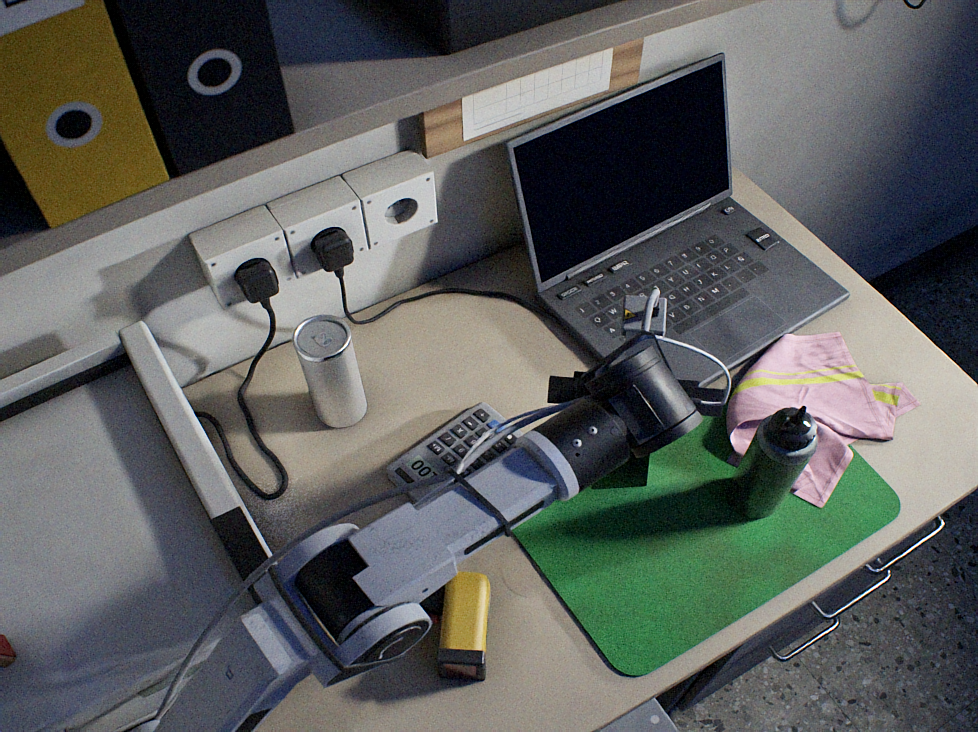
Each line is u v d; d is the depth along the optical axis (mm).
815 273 1170
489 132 1007
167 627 767
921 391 1083
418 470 1008
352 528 637
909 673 1604
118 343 905
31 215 485
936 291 2135
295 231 928
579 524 985
